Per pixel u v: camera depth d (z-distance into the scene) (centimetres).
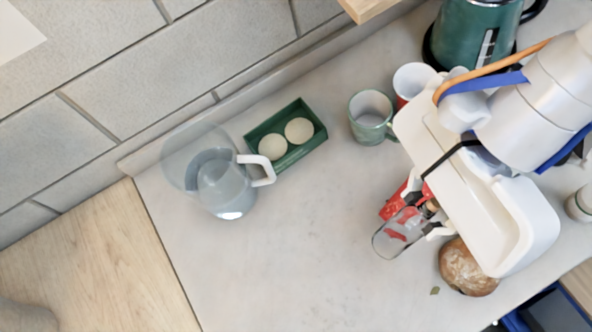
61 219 94.6
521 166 40.4
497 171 43.7
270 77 93.0
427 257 80.6
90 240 91.8
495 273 42.3
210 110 92.0
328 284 81.4
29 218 90.9
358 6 51.8
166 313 83.9
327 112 94.6
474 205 44.1
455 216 45.8
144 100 81.2
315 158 91.0
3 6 54.8
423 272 79.7
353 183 87.9
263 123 90.4
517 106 38.5
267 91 96.3
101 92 74.4
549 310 132.1
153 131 89.6
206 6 71.6
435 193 47.8
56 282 89.5
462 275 73.6
